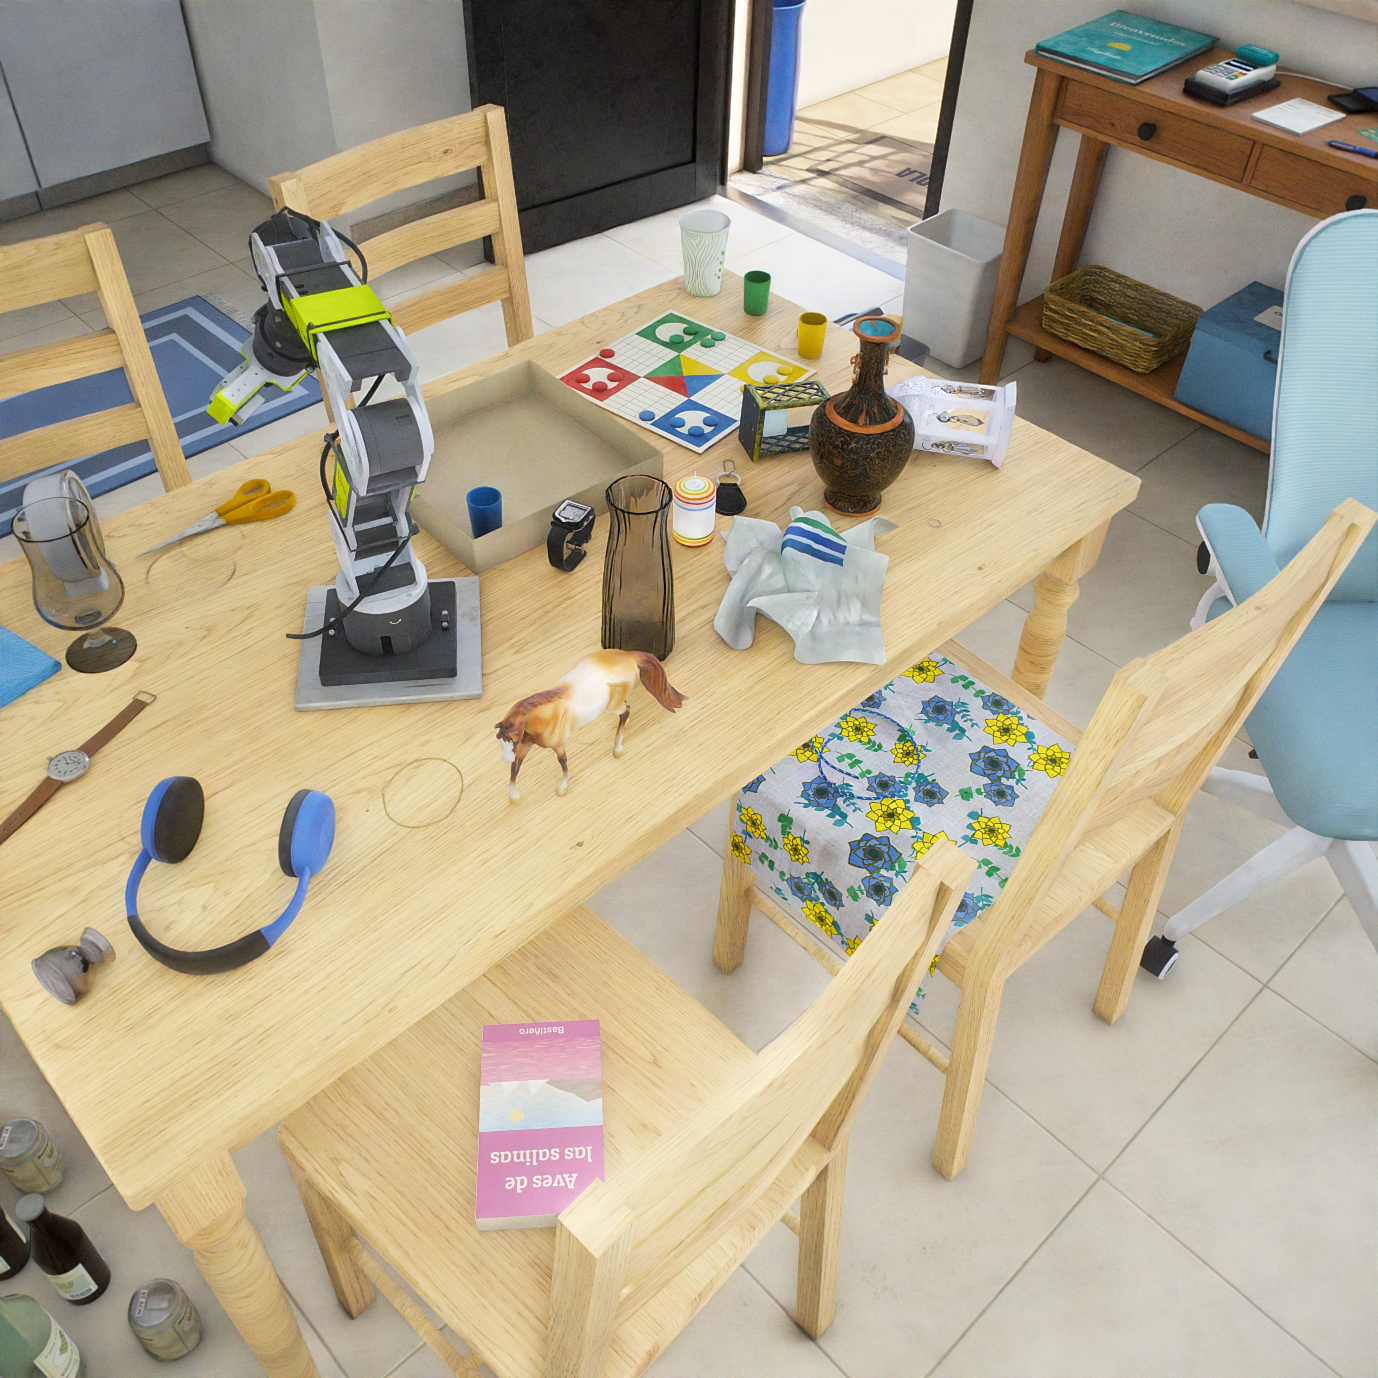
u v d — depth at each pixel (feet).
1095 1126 6.047
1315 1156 5.965
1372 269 5.566
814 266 12.098
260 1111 3.432
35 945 3.746
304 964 3.719
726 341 6.232
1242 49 8.310
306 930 3.802
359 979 3.688
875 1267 5.565
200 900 3.870
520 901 3.892
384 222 12.187
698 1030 4.683
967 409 5.879
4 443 5.785
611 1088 4.514
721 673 4.614
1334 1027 6.449
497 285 7.080
